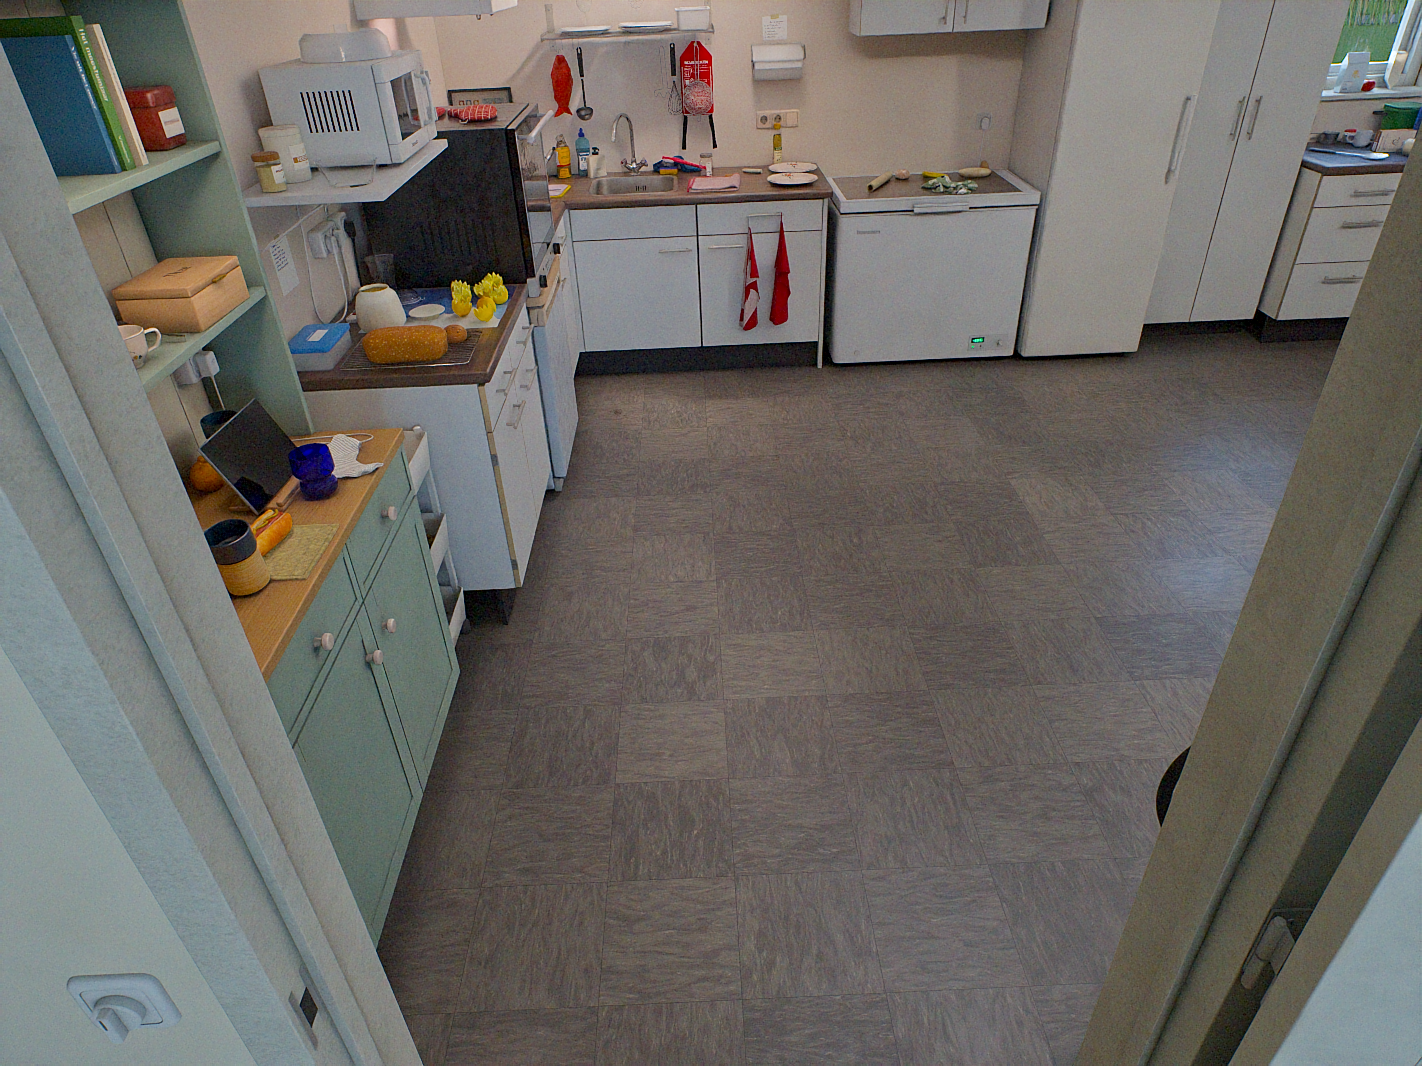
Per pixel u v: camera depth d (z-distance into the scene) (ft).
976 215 14.035
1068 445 12.822
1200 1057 3.003
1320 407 2.250
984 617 9.649
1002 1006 6.133
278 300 8.411
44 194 1.852
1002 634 9.403
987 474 12.216
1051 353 15.198
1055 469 12.261
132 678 2.063
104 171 5.107
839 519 11.401
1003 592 10.005
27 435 1.775
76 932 2.495
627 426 13.872
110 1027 2.585
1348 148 14.864
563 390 12.182
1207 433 12.969
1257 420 13.251
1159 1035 3.227
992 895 6.846
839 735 8.290
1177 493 11.622
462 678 9.143
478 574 9.464
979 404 14.058
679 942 6.618
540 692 8.925
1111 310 14.810
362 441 7.077
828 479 12.265
